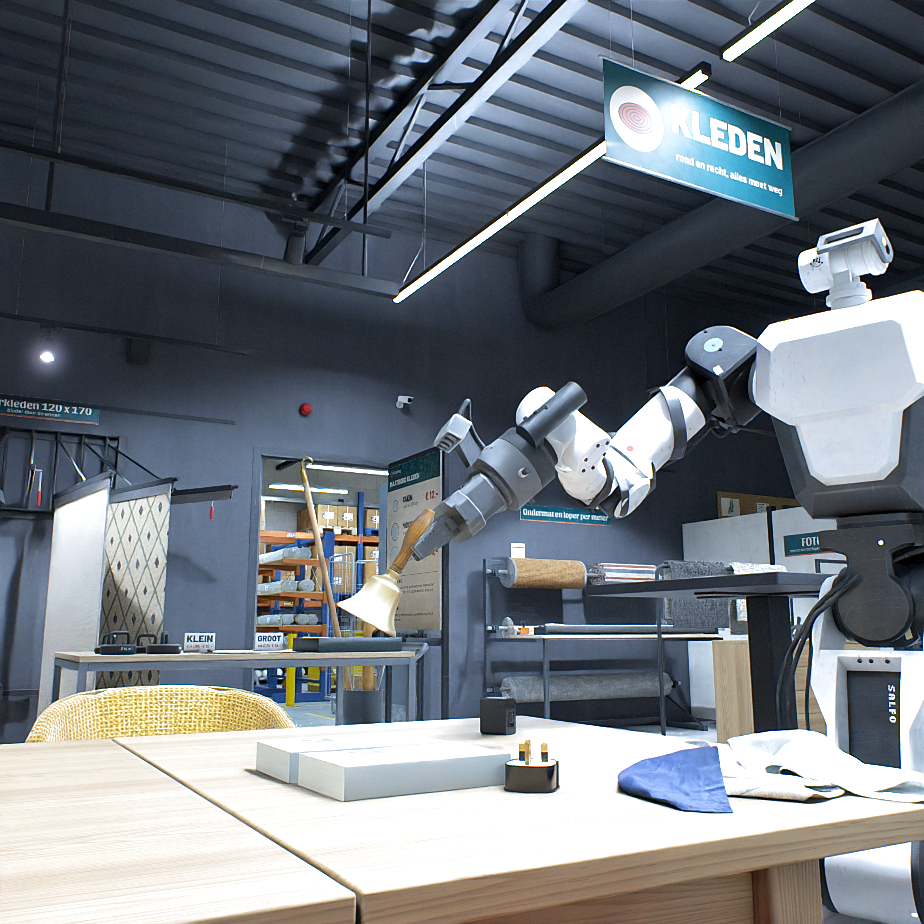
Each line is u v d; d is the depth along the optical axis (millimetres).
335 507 17204
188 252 4491
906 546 1238
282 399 7717
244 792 844
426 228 8555
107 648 2852
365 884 535
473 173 7465
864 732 1229
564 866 591
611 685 8407
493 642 8336
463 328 8753
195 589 7097
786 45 5843
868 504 1273
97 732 1581
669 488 9719
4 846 635
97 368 7010
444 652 3906
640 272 7232
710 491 10010
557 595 8773
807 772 868
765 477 10479
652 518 9531
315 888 529
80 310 7020
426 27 5664
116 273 7204
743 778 852
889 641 1244
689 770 863
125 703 1634
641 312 9948
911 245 8867
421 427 8340
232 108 6535
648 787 809
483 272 8982
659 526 9560
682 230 6768
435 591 4003
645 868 622
